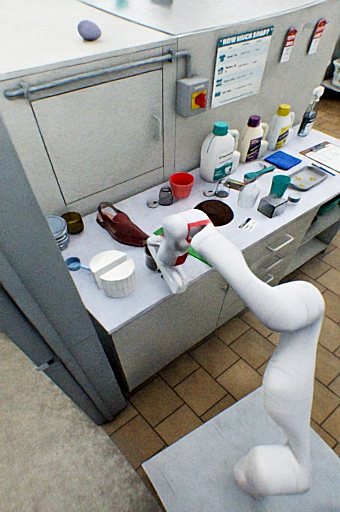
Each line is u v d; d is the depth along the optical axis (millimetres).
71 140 1163
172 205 1506
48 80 980
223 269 677
